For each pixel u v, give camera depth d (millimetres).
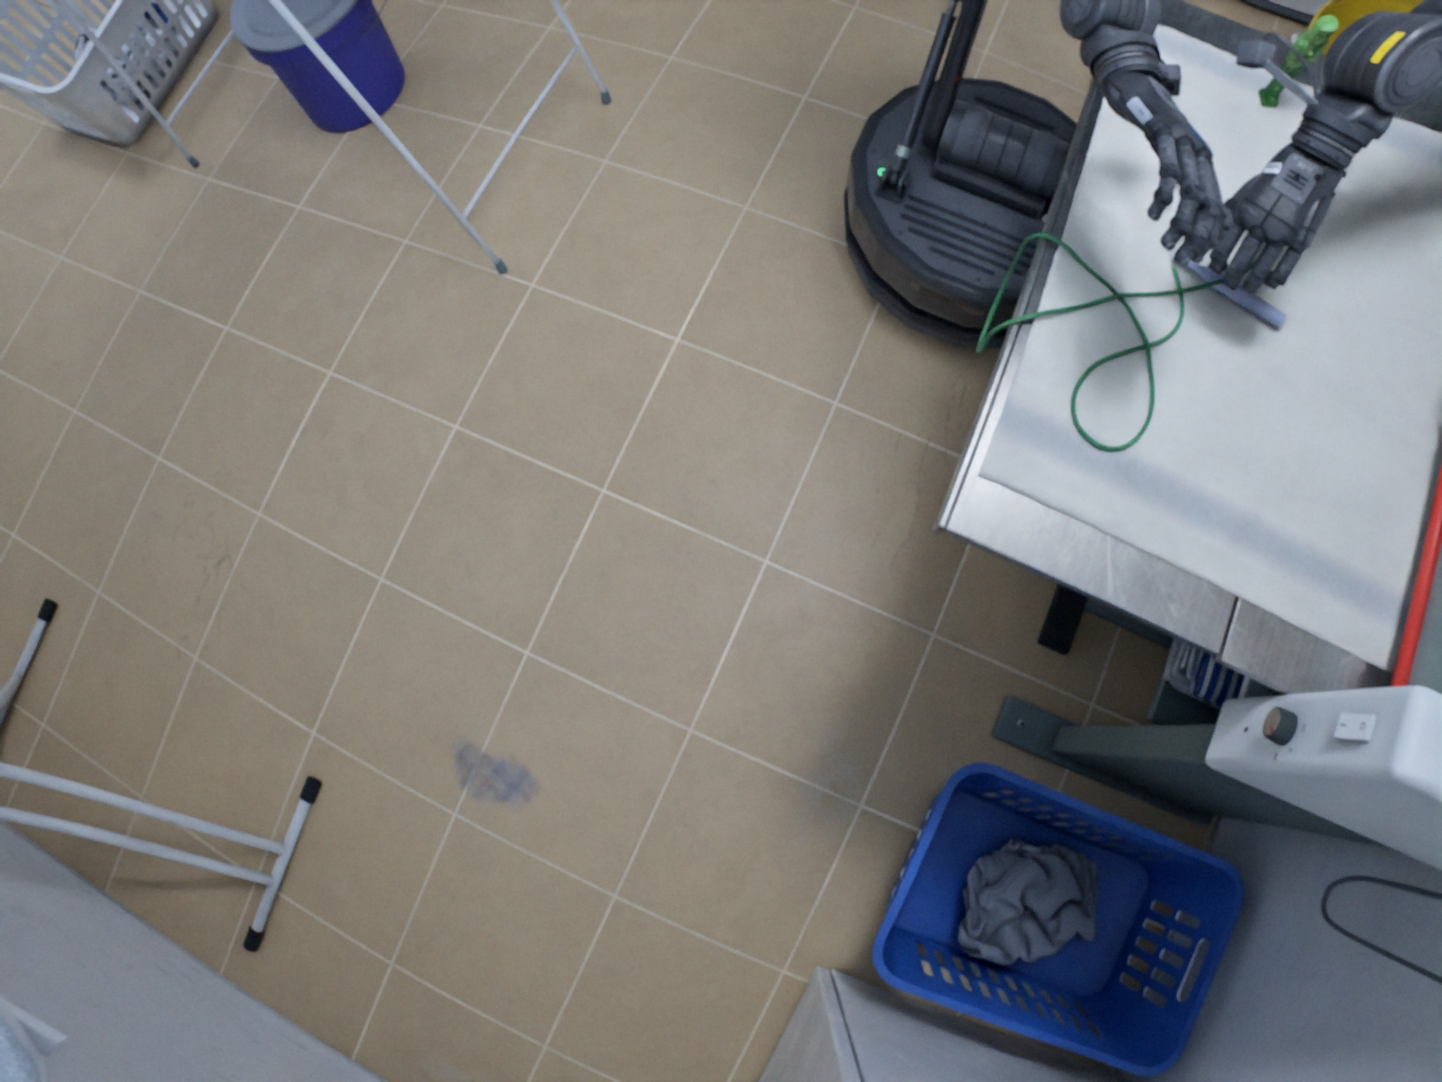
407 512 1701
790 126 1829
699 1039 1487
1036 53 1850
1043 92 1825
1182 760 999
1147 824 1517
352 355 1774
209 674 1659
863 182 1516
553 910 1545
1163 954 1466
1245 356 818
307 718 1633
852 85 1845
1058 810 1344
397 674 1641
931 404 1690
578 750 1599
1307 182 677
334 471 1727
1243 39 900
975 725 1572
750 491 1674
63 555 1730
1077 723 1562
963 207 1498
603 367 1737
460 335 1768
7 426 1806
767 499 1670
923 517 1649
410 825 1585
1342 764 618
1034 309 840
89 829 1294
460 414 1734
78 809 1617
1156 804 1496
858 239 1599
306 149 1896
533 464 1706
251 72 1966
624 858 1558
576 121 1859
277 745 1625
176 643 1676
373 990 1525
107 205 1914
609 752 1596
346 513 1708
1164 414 810
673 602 1642
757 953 1514
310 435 1745
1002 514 802
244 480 1735
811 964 1505
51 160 1957
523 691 1624
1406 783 553
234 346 1800
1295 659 759
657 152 1830
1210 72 889
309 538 1702
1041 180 1411
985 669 1591
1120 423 812
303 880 1572
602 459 1700
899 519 1651
